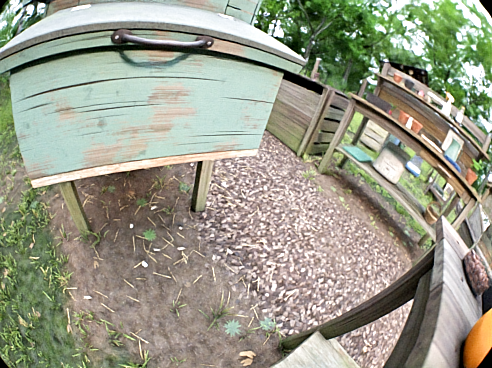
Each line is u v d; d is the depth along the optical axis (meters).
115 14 0.160
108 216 0.846
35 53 0.090
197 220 1.022
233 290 0.757
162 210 1.002
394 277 0.971
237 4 0.459
